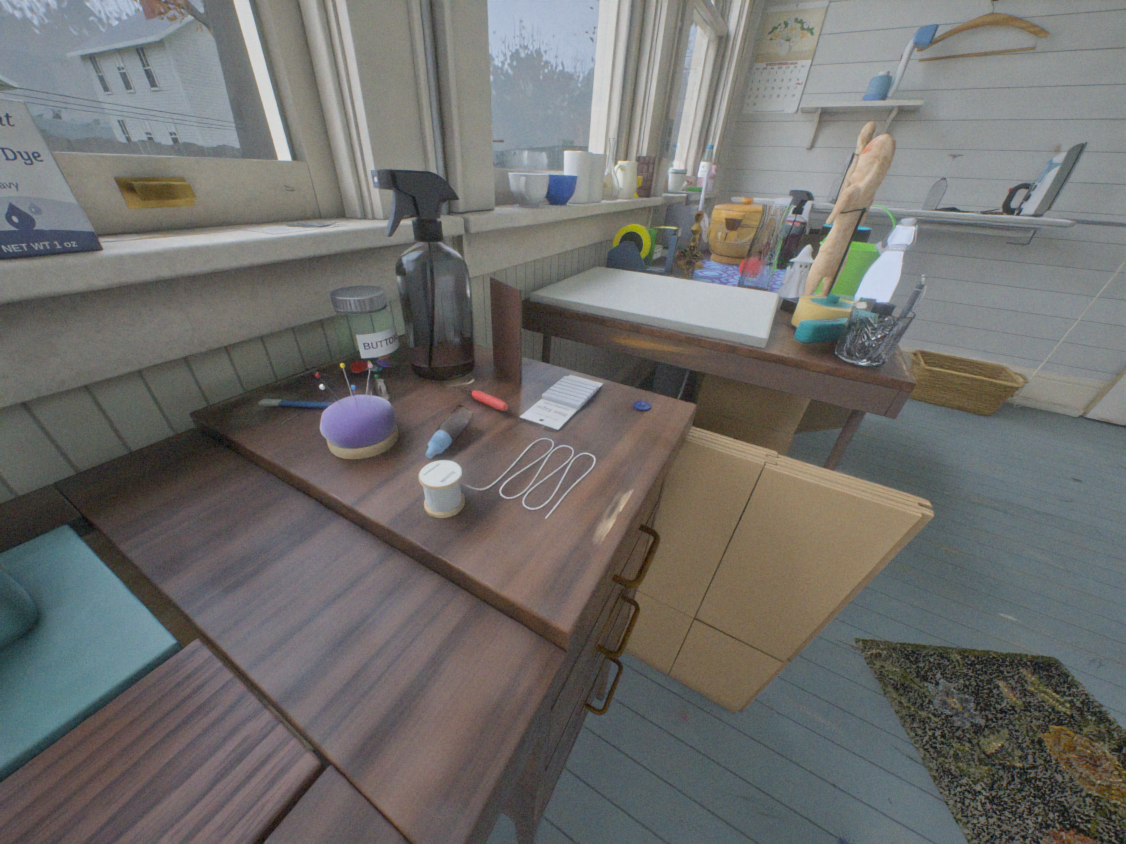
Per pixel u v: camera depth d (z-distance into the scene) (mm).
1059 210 1873
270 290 492
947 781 793
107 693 219
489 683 233
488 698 226
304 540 314
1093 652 1029
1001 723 880
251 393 468
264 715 215
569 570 279
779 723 868
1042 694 935
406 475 357
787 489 473
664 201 1540
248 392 470
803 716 881
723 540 578
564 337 894
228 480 368
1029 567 1253
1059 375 2117
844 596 525
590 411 464
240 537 314
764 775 791
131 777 192
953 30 1768
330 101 521
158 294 405
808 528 491
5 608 228
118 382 411
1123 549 1333
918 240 2156
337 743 206
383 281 627
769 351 702
